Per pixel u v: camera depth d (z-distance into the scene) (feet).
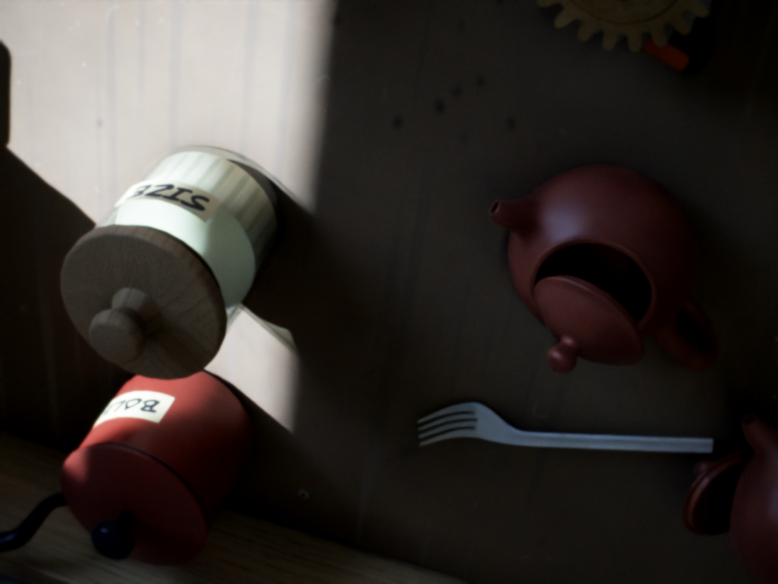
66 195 1.968
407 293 1.875
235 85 1.754
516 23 1.572
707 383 1.803
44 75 1.844
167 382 2.041
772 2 1.449
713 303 1.722
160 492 1.911
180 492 1.905
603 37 1.408
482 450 2.013
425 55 1.638
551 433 1.906
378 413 2.034
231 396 2.078
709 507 1.856
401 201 1.783
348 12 1.635
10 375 2.267
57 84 1.846
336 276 1.897
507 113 1.651
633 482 1.957
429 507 2.126
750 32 1.481
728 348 1.757
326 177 1.798
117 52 1.780
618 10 1.366
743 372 1.773
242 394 2.104
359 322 1.935
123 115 1.843
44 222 2.017
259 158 1.814
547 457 1.980
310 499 2.206
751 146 1.568
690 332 1.761
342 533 2.233
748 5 1.462
